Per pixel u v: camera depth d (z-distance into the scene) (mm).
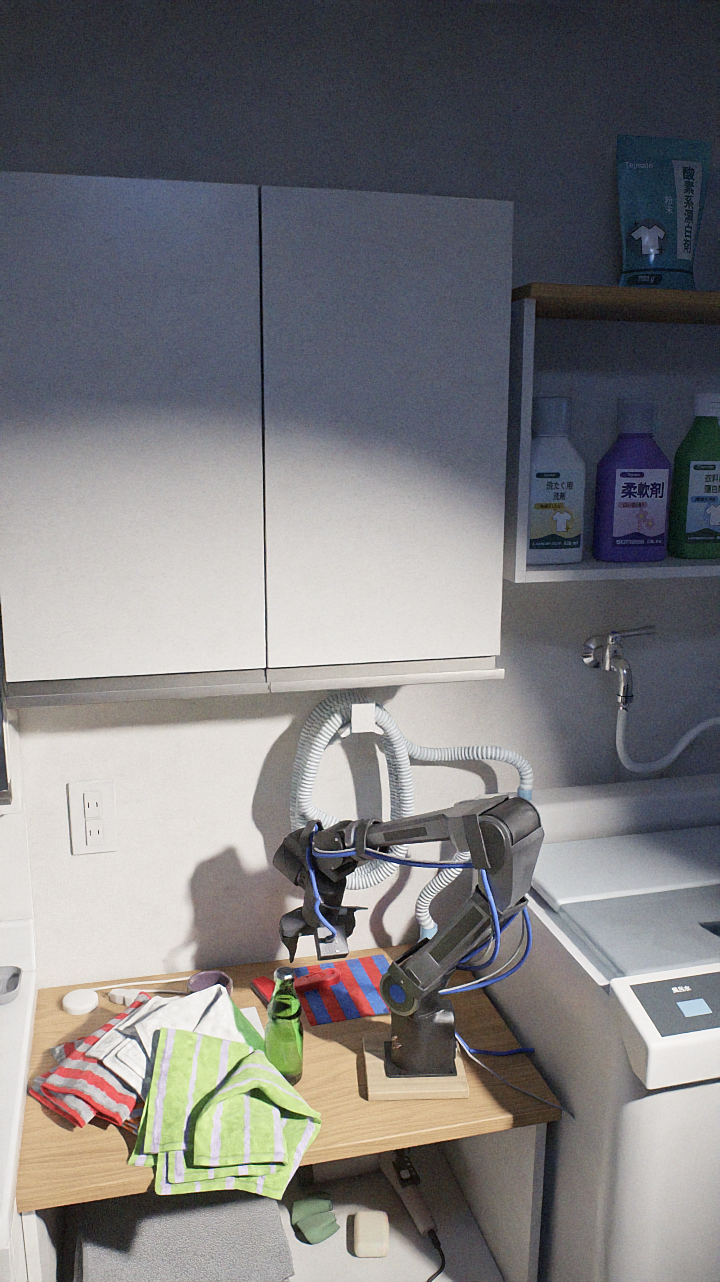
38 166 1324
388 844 1301
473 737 1661
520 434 1337
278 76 1373
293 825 1584
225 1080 1269
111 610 1235
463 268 1252
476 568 1341
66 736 1495
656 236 1409
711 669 1747
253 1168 1166
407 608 1329
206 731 1546
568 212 1513
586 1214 1259
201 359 1198
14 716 1419
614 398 1582
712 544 1518
